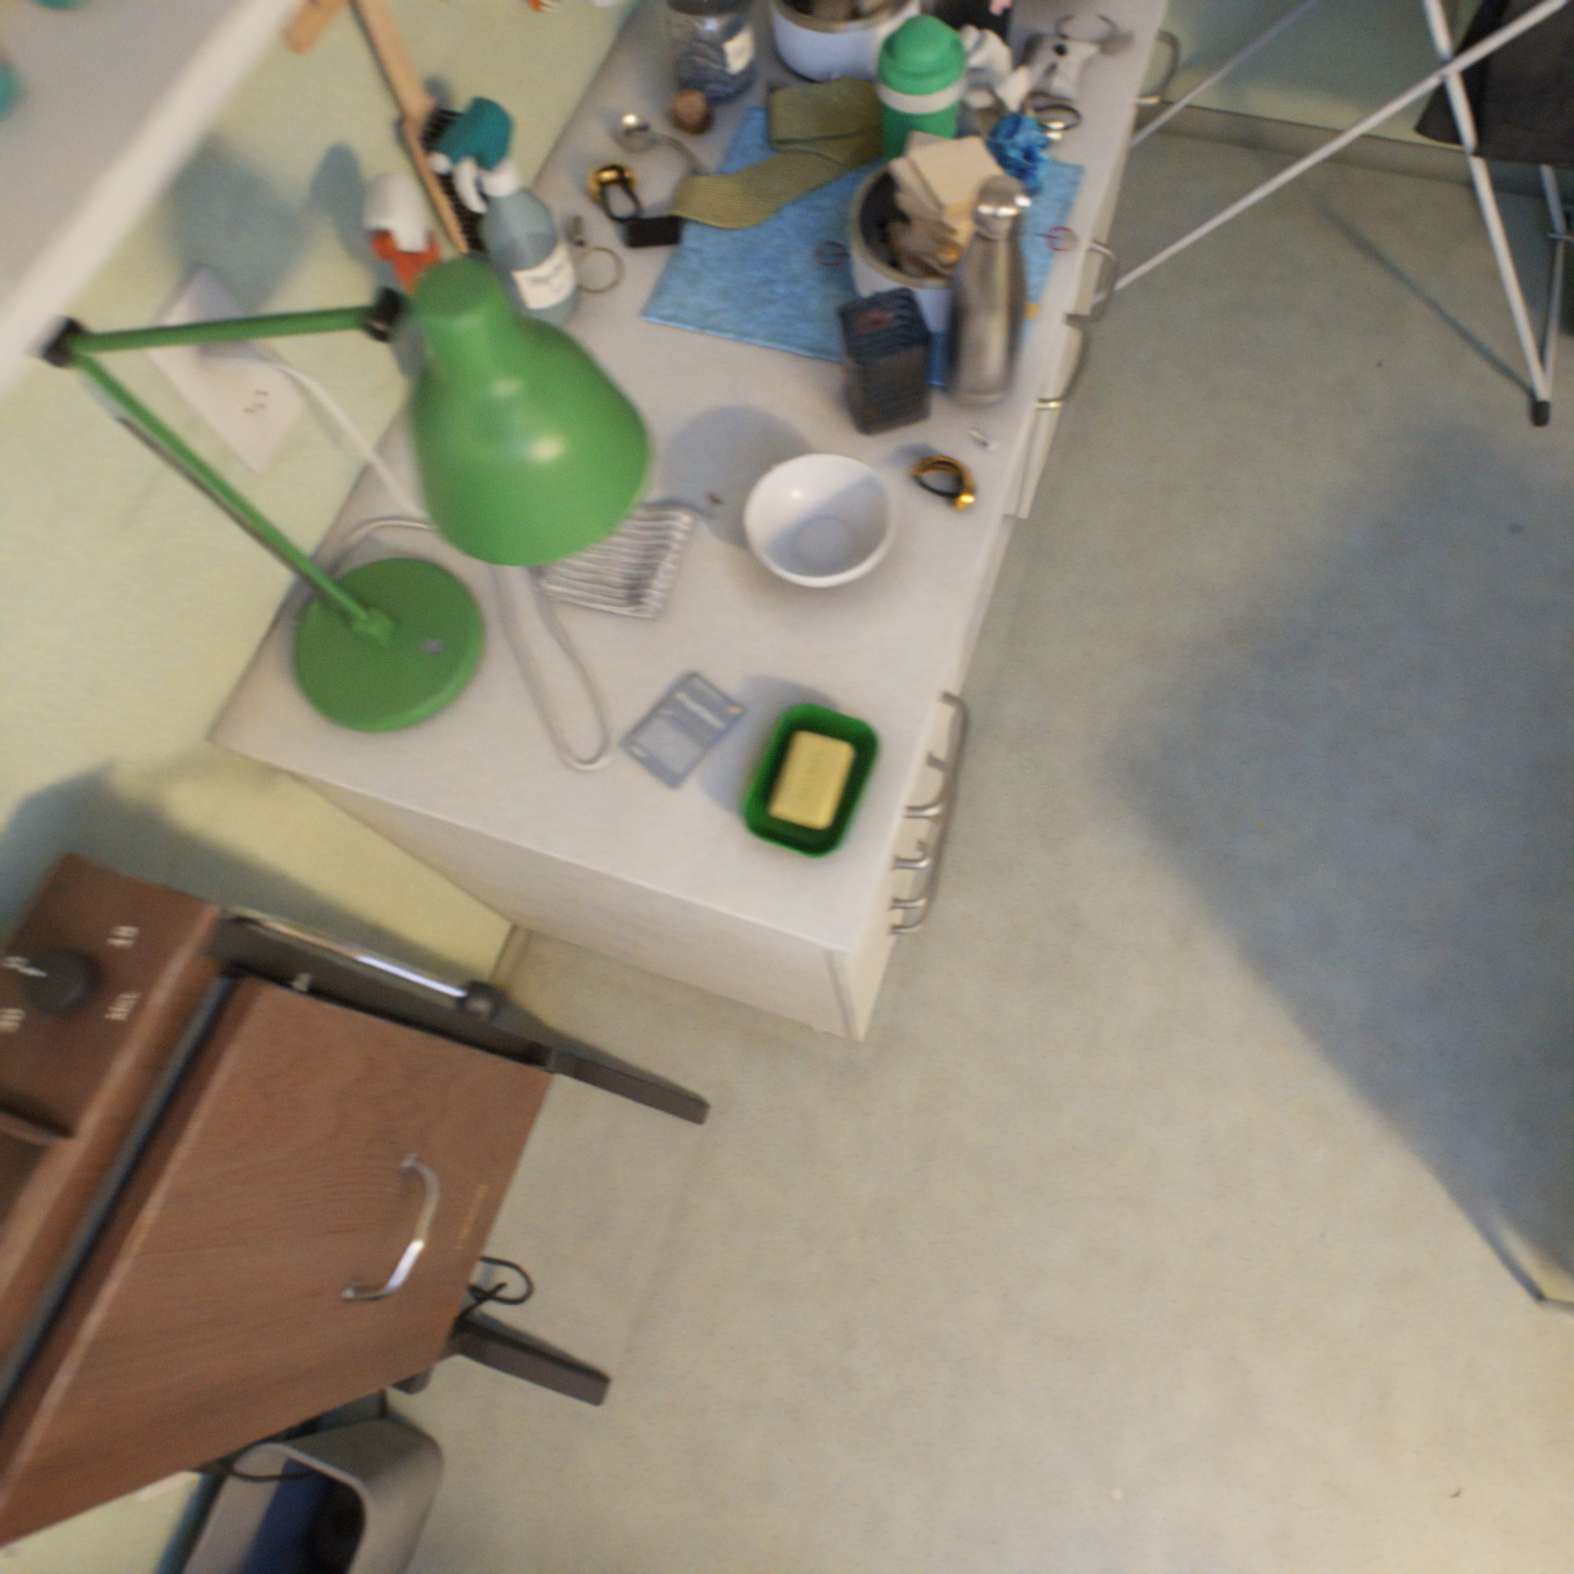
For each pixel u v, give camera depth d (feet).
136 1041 2.126
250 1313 2.672
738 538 3.097
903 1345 4.762
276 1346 2.845
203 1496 4.088
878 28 3.608
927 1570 4.444
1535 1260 4.736
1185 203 7.239
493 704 2.941
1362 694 5.807
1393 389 6.555
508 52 3.392
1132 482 6.417
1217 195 7.249
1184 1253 4.832
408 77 2.852
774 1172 5.069
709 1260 4.942
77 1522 3.397
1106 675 5.945
